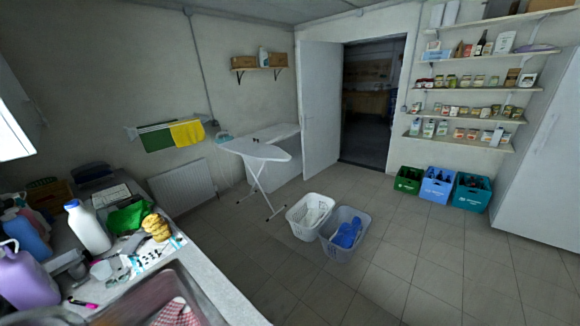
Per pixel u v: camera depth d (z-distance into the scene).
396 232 2.100
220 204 2.777
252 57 2.586
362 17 2.649
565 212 1.656
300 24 3.254
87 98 1.666
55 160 1.604
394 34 2.528
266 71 3.098
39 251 0.934
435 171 2.726
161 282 0.854
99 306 0.735
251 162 2.863
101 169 1.644
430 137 2.399
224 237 2.200
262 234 2.203
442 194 2.423
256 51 2.871
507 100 2.069
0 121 0.666
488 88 1.920
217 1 2.036
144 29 1.852
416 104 2.387
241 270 1.813
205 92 2.428
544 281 1.548
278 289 1.631
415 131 2.550
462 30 2.101
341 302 1.508
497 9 1.732
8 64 1.343
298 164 3.271
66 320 0.456
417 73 2.487
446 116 2.191
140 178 2.096
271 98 3.310
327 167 3.603
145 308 0.821
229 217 2.507
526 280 1.564
